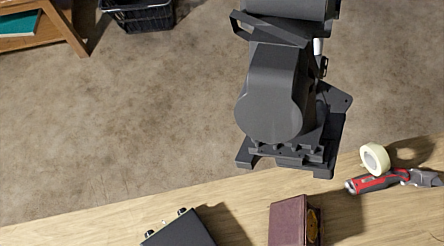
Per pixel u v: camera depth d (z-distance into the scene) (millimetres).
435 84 1828
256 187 703
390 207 683
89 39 1981
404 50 1911
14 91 1862
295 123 325
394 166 714
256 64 307
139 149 1723
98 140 1745
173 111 1798
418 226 669
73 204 1626
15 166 1701
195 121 1775
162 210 689
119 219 685
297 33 343
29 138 1757
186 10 2046
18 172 1690
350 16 2006
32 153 1726
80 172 1684
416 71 1860
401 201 687
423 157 720
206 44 1953
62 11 1879
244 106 321
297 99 316
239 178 711
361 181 683
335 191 697
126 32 1977
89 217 687
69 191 1649
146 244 626
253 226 674
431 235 662
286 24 354
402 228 668
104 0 1825
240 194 698
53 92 1855
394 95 1809
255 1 330
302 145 417
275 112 320
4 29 1814
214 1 2068
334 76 1859
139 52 1940
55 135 1760
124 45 1960
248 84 306
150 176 1669
